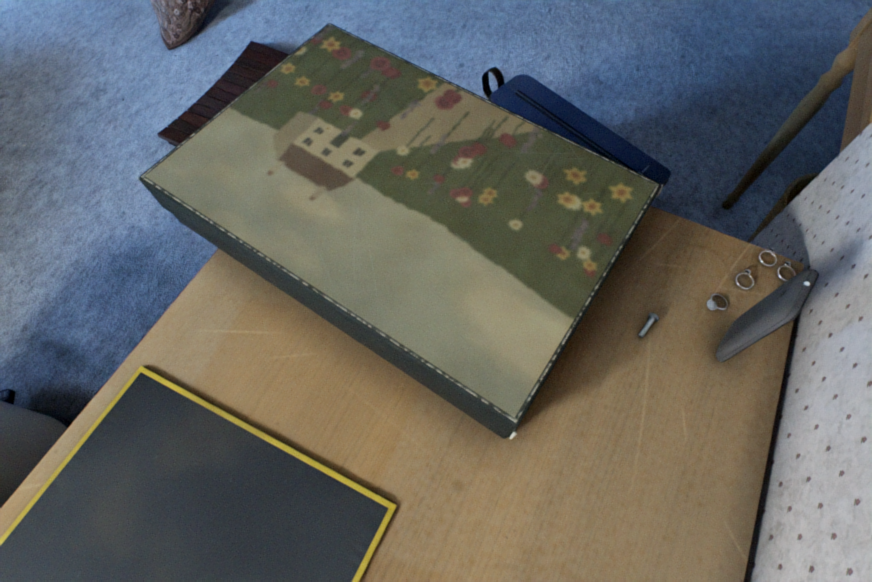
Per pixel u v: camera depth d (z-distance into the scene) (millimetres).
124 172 1512
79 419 475
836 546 356
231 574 417
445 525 441
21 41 1764
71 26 1805
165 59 1738
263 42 1789
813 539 382
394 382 498
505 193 508
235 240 476
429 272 464
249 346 512
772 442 495
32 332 1274
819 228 597
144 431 468
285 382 496
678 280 558
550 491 455
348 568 421
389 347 441
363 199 500
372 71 584
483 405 410
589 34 1848
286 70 582
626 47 1819
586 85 1725
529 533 439
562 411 489
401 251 474
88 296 1323
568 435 478
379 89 571
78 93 1656
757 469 468
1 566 416
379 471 460
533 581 423
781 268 568
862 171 555
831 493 384
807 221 638
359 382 497
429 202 500
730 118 1669
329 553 426
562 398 495
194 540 428
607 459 469
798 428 463
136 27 1811
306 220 487
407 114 554
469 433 477
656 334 528
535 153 533
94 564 418
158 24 1821
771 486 465
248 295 538
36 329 1278
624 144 1154
